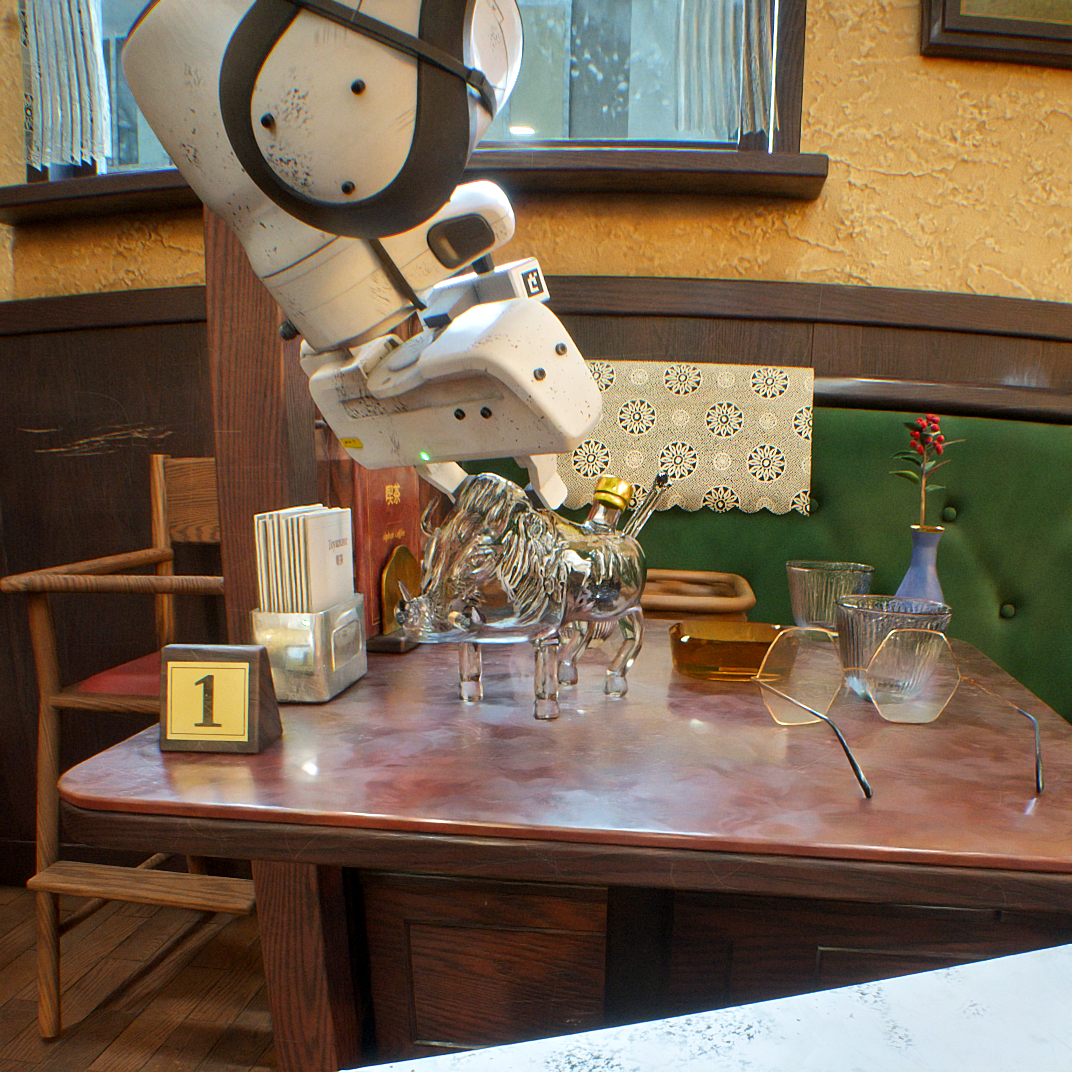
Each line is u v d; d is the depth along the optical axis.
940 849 0.442
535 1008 1.147
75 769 0.511
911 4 1.190
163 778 0.501
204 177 0.418
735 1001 1.121
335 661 0.660
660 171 1.196
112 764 0.521
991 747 0.603
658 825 0.459
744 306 1.345
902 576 1.343
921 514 0.884
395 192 0.348
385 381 0.524
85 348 1.444
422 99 0.322
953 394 1.301
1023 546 1.316
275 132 0.326
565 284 1.353
